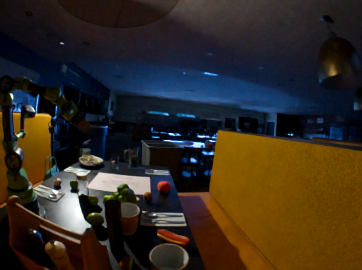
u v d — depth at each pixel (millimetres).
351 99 2171
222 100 9358
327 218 240
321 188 328
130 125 11112
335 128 5915
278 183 591
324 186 316
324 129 7126
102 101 7869
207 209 1141
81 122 459
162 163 1813
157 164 1799
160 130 7971
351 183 188
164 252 311
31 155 947
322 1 493
